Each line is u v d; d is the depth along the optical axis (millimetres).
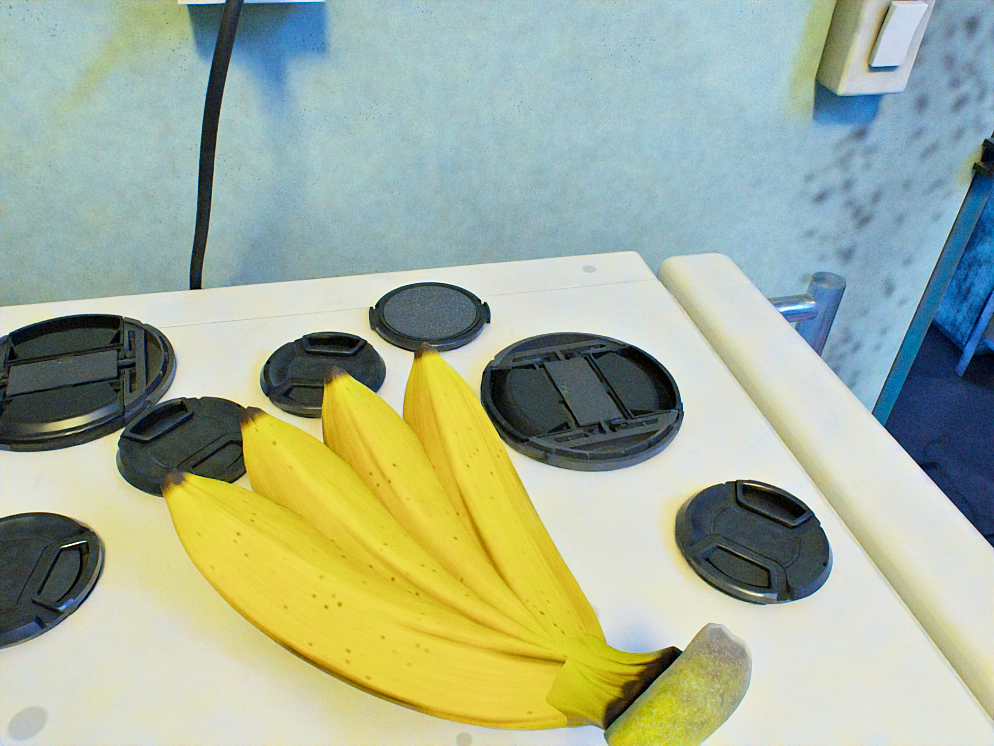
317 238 526
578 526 332
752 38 514
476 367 413
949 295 2572
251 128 473
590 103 515
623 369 404
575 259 503
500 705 232
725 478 358
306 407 371
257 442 287
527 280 481
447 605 250
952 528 345
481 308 447
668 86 520
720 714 191
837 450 381
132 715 261
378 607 248
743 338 451
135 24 426
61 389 374
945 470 2167
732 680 196
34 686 268
